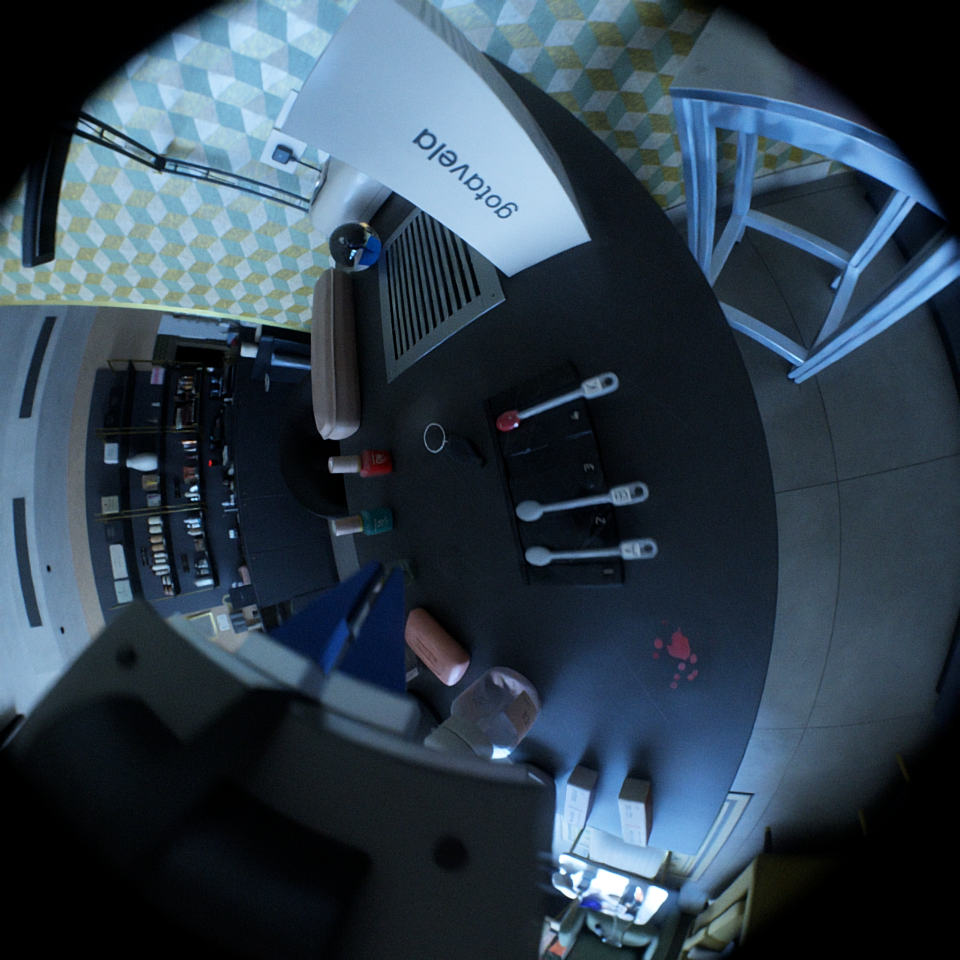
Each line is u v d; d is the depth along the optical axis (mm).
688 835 87
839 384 331
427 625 267
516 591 211
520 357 191
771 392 475
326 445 856
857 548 314
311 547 2408
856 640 273
